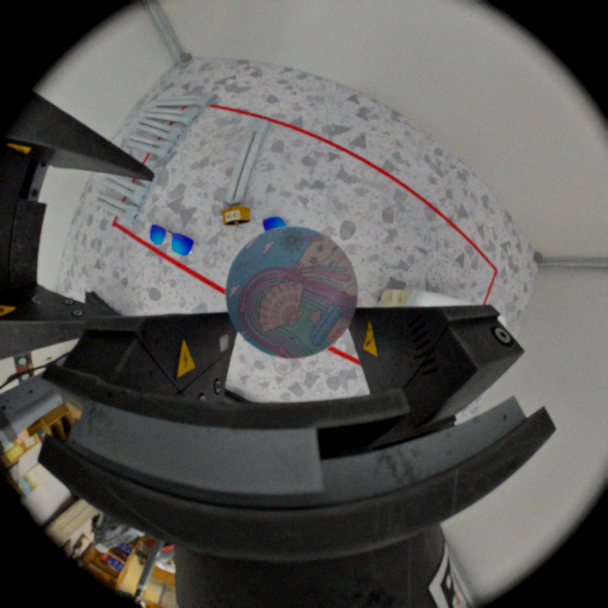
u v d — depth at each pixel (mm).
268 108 311
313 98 312
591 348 156
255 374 388
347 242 363
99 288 341
